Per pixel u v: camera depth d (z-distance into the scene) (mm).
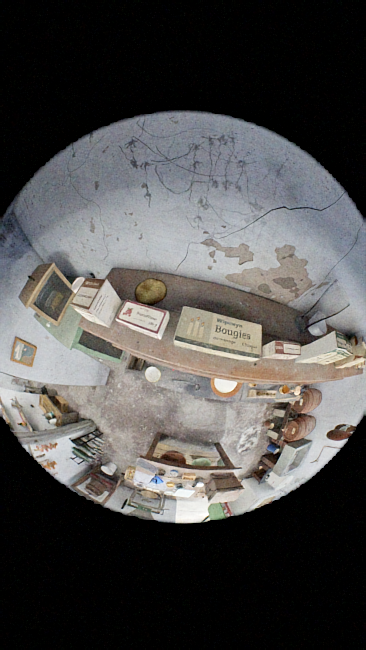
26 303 222
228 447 1188
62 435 524
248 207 161
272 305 358
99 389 1628
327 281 193
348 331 261
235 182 122
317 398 773
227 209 182
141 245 325
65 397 1423
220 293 374
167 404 1600
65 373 861
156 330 283
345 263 105
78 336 447
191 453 1033
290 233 163
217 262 321
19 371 286
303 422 703
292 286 288
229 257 294
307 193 61
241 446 1164
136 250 346
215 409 1551
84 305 236
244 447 1143
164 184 155
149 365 1096
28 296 238
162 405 1590
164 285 382
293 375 251
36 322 522
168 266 383
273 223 166
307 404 797
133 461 1010
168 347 302
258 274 309
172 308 351
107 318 305
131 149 65
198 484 381
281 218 146
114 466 829
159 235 285
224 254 291
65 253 388
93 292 252
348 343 130
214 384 973
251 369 273
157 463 603
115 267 440
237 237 235
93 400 1519
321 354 170
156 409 1556
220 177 122
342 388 459
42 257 425
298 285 271
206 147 65
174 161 103
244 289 382
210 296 369
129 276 409
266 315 341
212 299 364
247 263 289
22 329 375
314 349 200
